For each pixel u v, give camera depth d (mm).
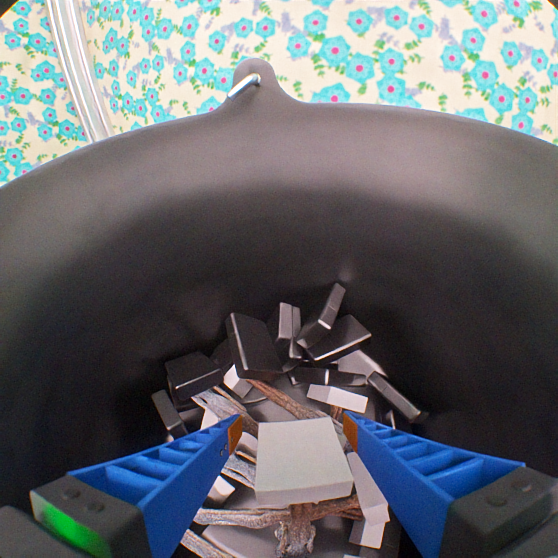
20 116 80
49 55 70
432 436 122
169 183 120
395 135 99
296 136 119
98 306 110
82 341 99
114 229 109
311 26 83
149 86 135
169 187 121
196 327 189
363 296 178
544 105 55
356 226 146
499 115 81
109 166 92
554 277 54
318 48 96
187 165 120
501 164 66
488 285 90
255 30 91
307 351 163
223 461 80
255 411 175
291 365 167
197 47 105
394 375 180
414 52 78
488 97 77
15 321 60
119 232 112
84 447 78
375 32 76
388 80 100
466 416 98
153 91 139
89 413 93
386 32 74
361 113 99
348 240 156
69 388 85
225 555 62
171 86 135
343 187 133
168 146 107
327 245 165
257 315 222
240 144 122
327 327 140
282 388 190
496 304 87
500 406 75
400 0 52
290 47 99
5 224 53
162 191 120
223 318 205
